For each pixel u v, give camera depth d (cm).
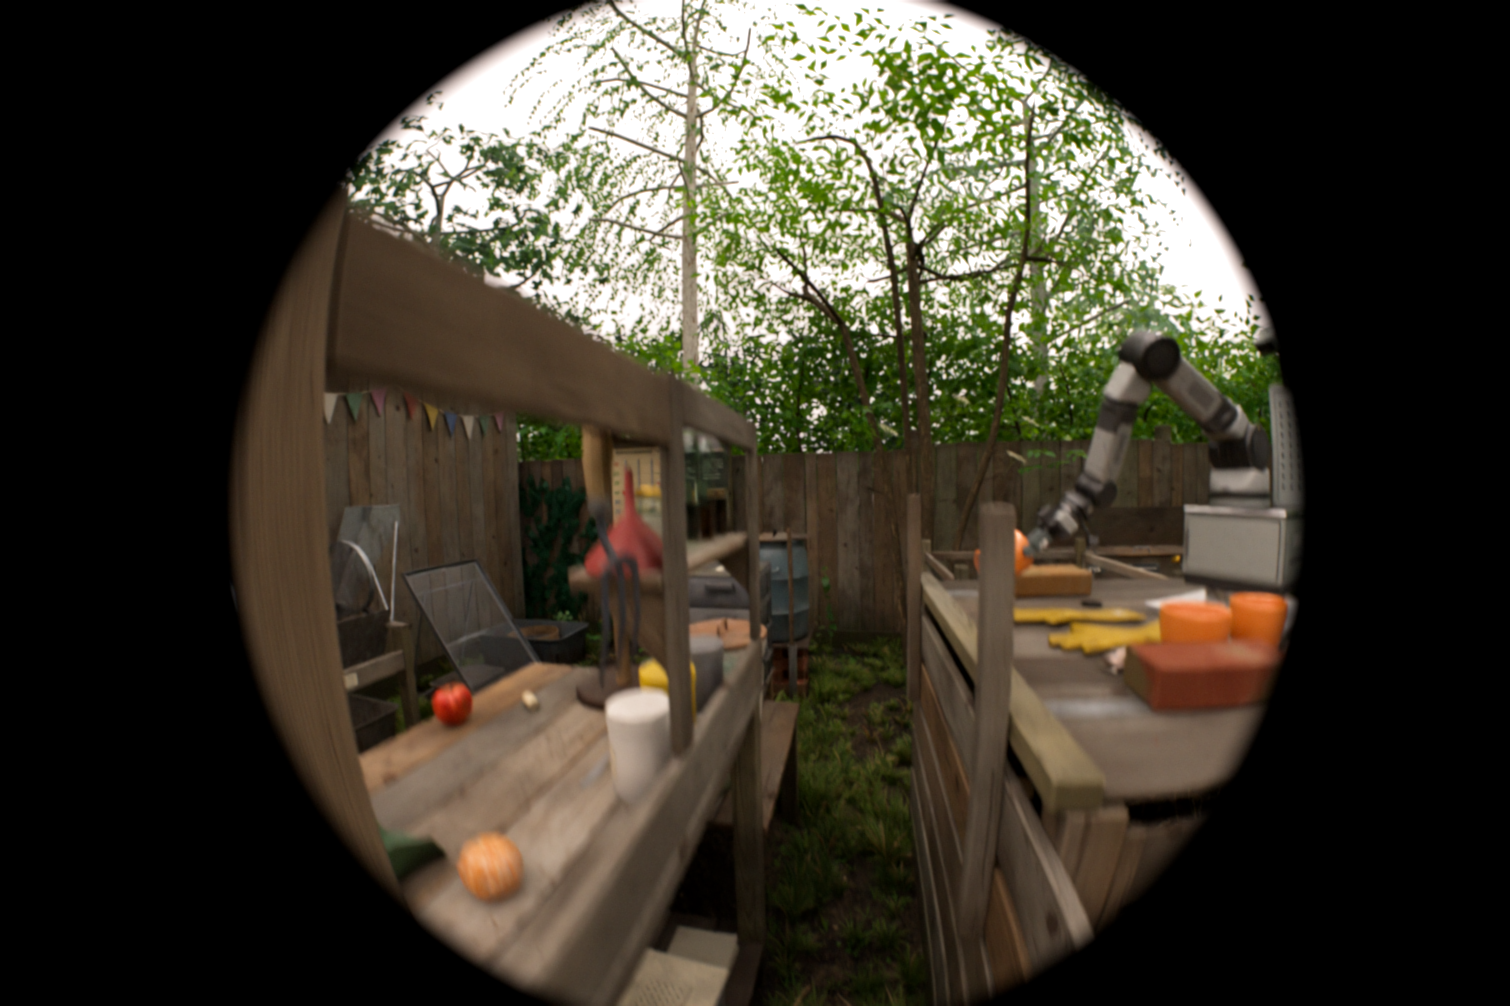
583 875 47.8
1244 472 92.1
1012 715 57.4
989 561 56.2
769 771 130.3
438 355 22.4
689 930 99.5
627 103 584.9
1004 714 56.8
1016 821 51.7
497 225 883.3
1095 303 758.5
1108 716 58.6
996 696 56.9
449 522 321.0
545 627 358.2
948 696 96.8
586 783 65.2
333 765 15.8
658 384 50.2
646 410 47.2
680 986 72.2
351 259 17.0
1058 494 329.4
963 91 197.3
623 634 47.7
